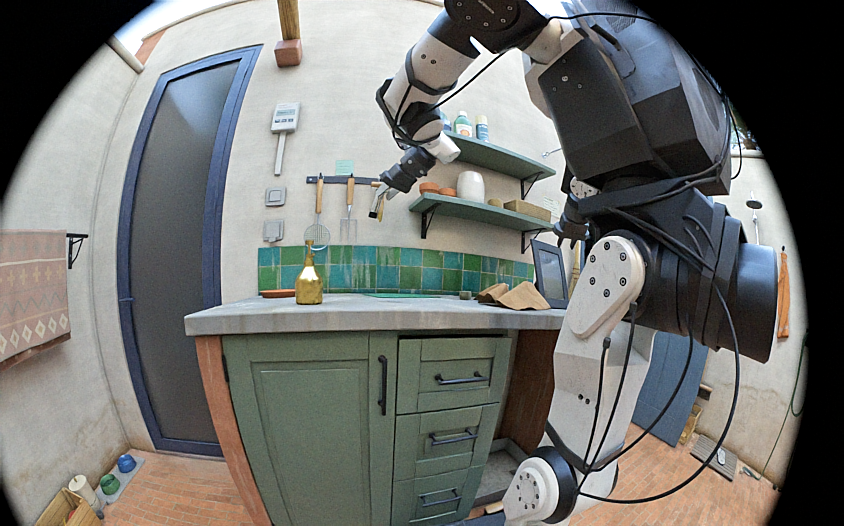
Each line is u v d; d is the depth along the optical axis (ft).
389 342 1.827
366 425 1.992
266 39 1.714
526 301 2.302
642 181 0.497
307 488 2.032
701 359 2.654
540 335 3.573
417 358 1.907
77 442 1.601
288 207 2.879
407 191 2.352
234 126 2.306
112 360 2.623
